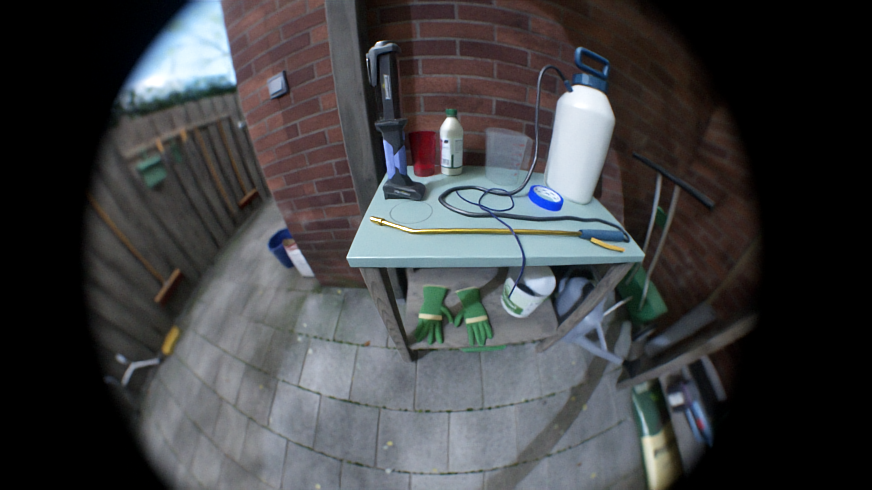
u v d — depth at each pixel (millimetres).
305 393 665
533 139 497
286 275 1216
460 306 771
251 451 362
